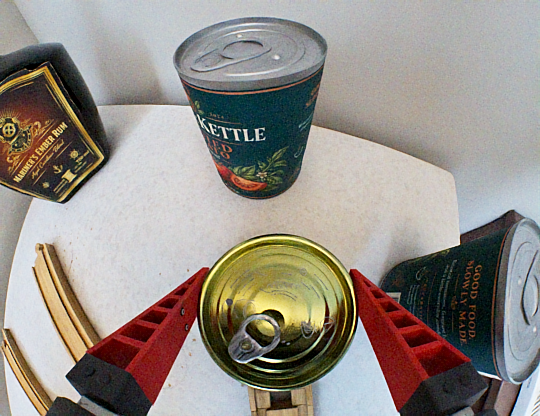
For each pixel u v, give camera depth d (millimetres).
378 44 102
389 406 97
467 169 165
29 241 146
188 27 121
